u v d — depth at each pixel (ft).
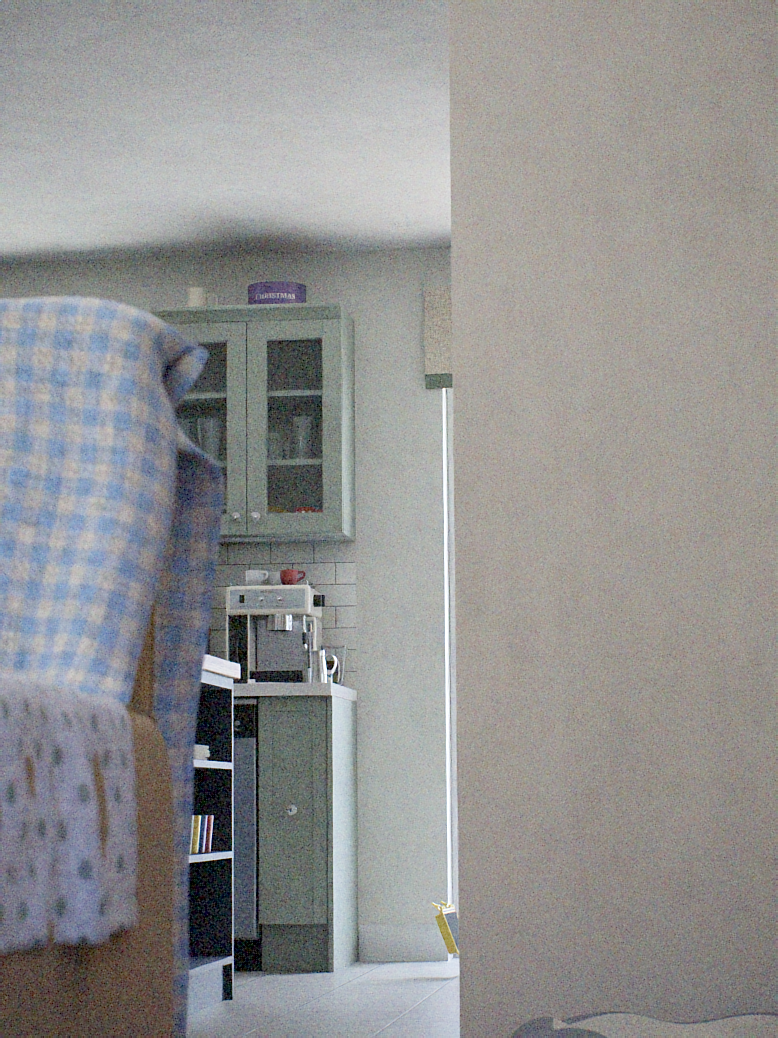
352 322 28.620
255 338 27.818
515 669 13.682
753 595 13.578
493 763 13.639
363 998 22.528
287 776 26.400
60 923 5.354
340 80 22.096
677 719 13.551
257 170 25.198
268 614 27.328
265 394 27.741
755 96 13.882
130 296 29.134
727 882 13.424
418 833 28.053
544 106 14.014
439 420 28.548
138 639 6.525
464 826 13.620
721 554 13.622
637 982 13.420
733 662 13.550
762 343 13.725
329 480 27.543
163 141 24.070
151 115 23.162
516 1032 12.661
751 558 13.601
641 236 13.869
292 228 27.741
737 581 13.596
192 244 28.488
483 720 13.672
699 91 13.922
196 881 22.606
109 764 5.858
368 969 26.508
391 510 28.497
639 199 13.893
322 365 27.710
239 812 26.350
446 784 28.078
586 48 14.024
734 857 13.434
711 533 13.641
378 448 28.594
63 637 6.457
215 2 19.924
